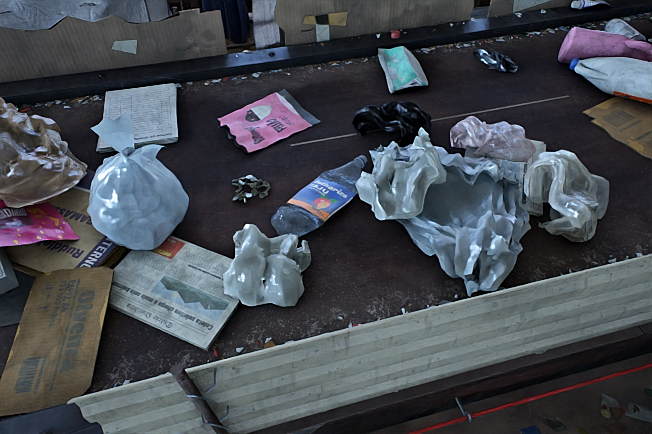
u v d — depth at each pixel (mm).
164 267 1018
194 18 1520
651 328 896
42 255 1031
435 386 820
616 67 1422
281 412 759
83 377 852
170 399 591
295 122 1388
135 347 902
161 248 1054
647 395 1681
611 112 1409
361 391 784
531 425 1610
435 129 1371
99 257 1026
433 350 713
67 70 1526
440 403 1042
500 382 1048
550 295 671
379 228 1106
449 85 1533
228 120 1367
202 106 1462
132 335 919
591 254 1048
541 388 1697
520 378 1063
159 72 1536
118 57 1539
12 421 777
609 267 648
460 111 1432
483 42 1731
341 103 1468
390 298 972
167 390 577
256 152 1305
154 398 576
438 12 1744
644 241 1072
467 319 656
